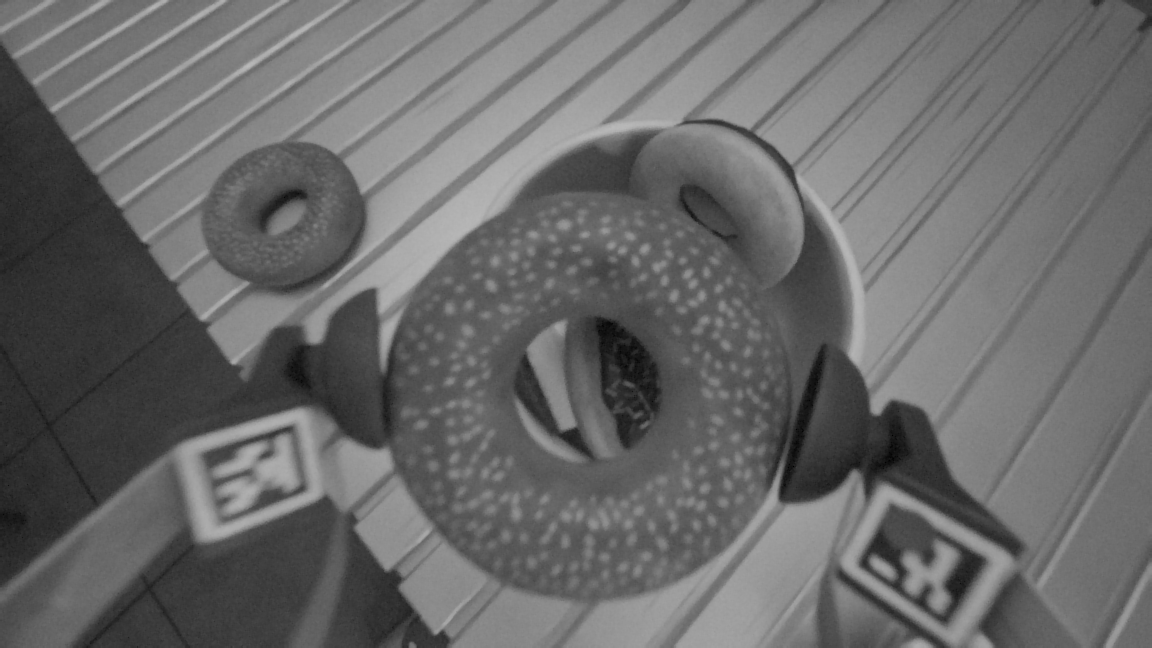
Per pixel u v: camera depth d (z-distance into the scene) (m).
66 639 0.052
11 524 0.897
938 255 0.297
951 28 0.358
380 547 0.249
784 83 0.343
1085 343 0.282
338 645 0.849
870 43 0.355
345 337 0.094
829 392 0.091
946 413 0.271
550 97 0.343
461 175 0.324
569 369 0.154
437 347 0.100
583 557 0.098
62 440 0.977
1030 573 0.245
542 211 0.104
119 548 0.059
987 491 0.257
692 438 0.103
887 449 0.094
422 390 0.100
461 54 0.358
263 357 0.087
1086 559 0.240
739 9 0.370
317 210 0.276
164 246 0.310
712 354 0.102
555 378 0.186
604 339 0.147
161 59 0.364
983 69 0.345
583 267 0.102
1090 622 0.230
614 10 0.370
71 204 1.167
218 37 0.370
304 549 0.902
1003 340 0.280
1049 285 0.289
